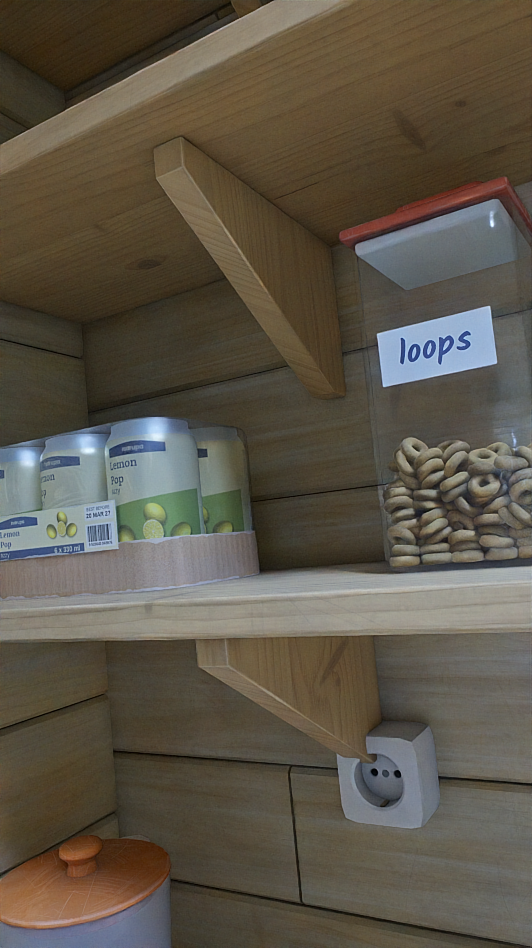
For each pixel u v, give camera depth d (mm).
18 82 714
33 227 515
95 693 696
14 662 618
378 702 560
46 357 697
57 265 585
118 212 505
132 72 724
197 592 400
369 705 544
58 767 644
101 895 502
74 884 519
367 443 582
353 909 575
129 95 391
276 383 627
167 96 382
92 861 538
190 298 678
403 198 527
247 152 444
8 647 614
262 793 620
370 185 502
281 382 625
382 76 383
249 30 353
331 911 589
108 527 479
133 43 701
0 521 533
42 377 689
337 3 330
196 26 687
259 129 421
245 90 383
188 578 472
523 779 514
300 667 458
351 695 519
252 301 497
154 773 680
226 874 636
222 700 644
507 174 506
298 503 612
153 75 383
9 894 518
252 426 638
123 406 716
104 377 729
